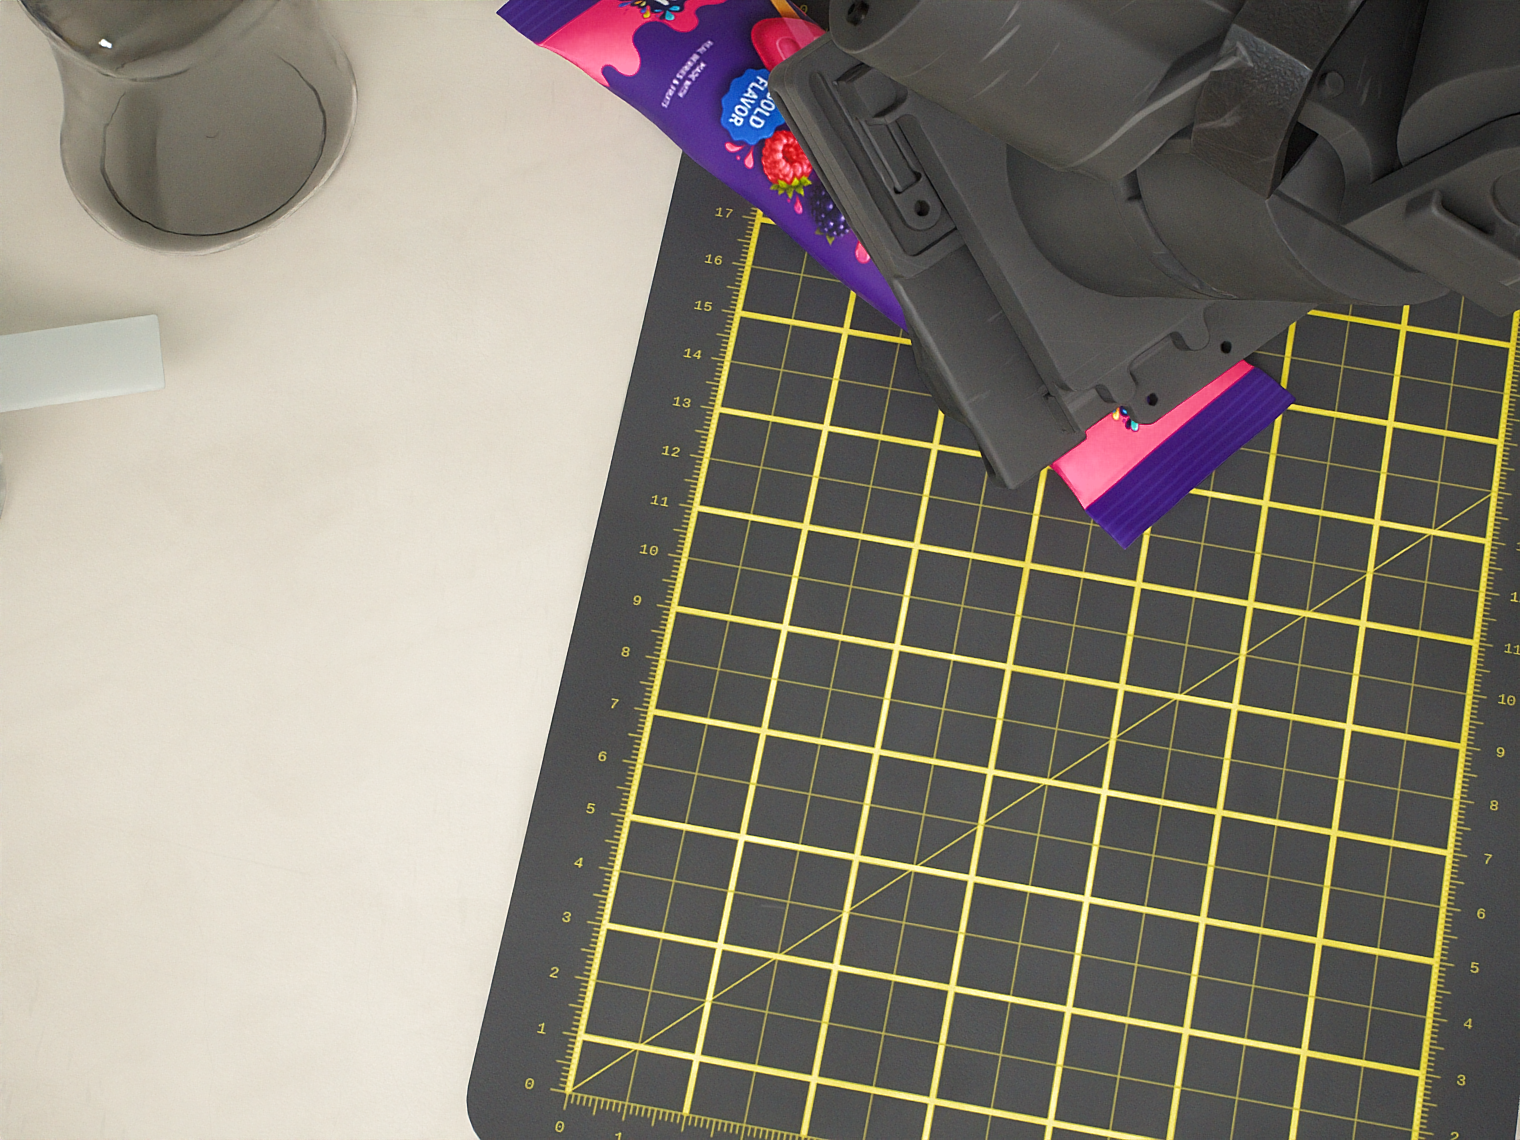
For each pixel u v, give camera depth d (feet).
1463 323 2.940
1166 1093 2.689
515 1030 2.706
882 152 2.549
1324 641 2.831
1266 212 2.218
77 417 2.911
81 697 2.817
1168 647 2.828
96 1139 2.681
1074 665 2.822
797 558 2.857
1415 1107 2.685
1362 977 2.724
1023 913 2.743
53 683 2.822
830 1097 2.687
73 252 2.970
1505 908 2.746
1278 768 2.789
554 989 2.719
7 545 2.867
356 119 3.019
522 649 2.834
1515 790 2.783
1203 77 2.129
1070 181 2.438
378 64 3.040
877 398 2.912
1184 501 2.877
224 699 2.817
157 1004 2.721
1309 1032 2.708
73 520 2.876
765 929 2.738
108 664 2.828
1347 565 2.856
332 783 2.790
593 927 2.738
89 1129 2.684
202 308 2.950
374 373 2.928
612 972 2.724
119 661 2.829
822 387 2.915
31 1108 2.690
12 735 2.805
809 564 2.855
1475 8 2.033
